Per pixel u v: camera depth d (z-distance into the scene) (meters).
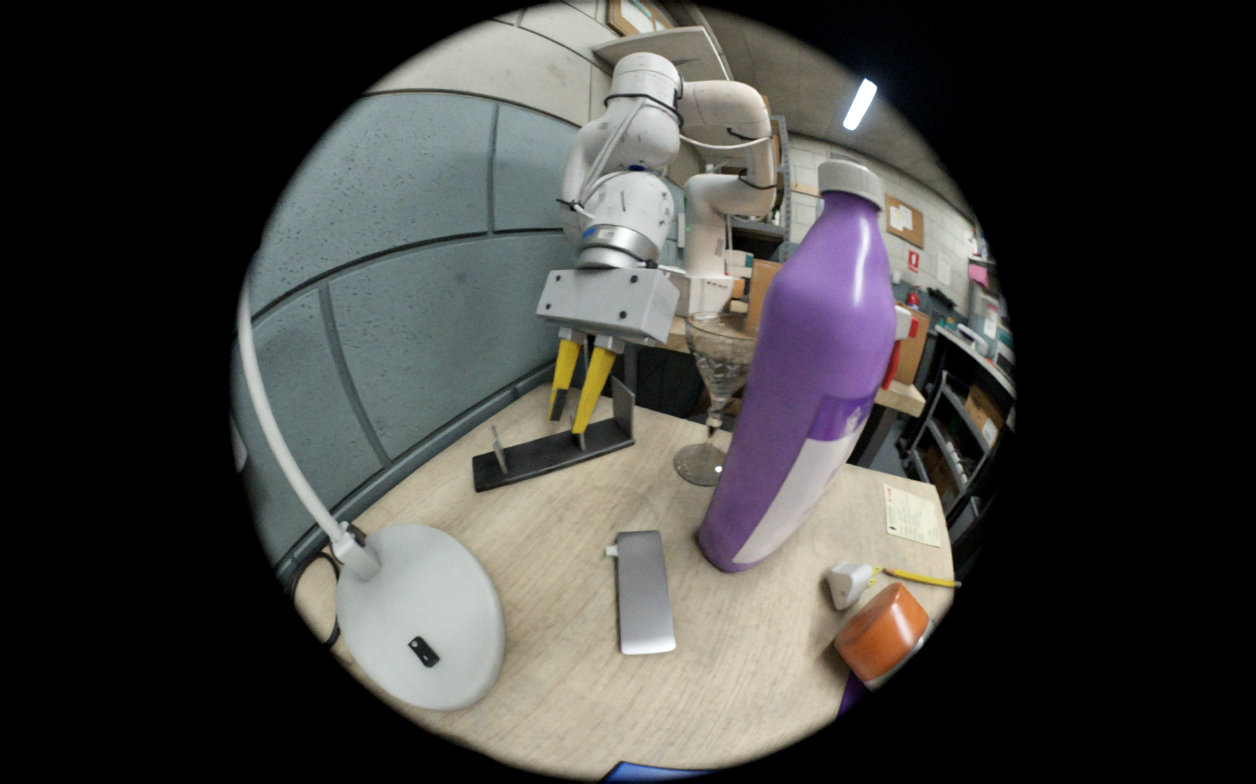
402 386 0.203
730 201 0.356
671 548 0.173
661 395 0.979
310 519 0.093
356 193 0.089
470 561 0.138
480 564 0.143
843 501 0.184
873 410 0.313
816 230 0.073
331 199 0.068
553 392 0.245
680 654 0.100
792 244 1.799
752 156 0.243
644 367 0.761
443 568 0.125
